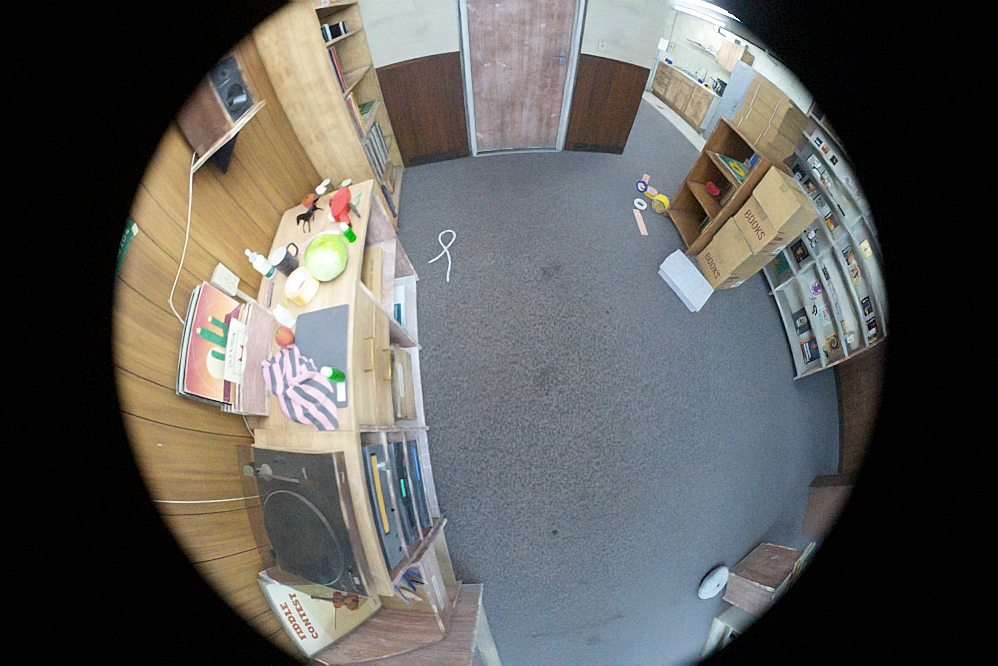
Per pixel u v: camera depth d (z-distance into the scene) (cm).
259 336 62.8
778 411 134.1
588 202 197.7
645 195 204.5
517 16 93.4
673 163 229.8
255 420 60.0
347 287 75.6
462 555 114.8
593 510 123.7
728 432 133.7
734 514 110.0
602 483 129.3
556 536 118.9
